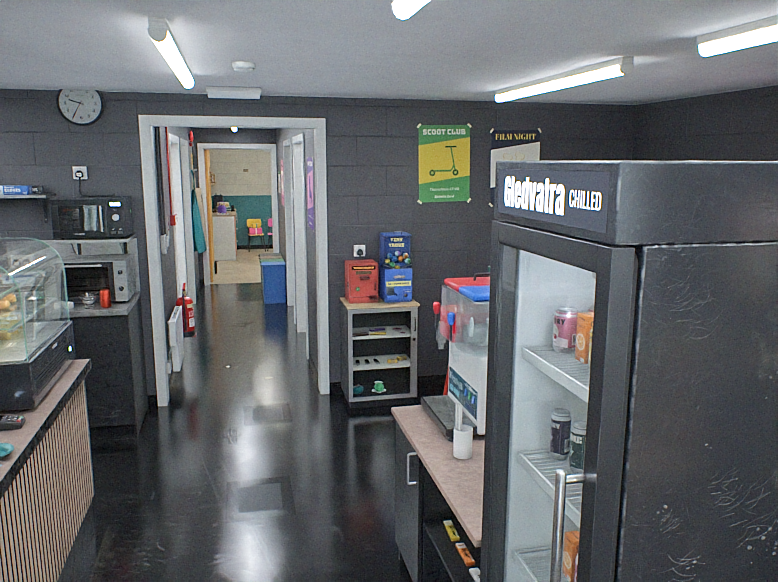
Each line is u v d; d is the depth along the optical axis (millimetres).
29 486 2355
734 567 1385
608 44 2701
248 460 4143
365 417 4846
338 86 4257
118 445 4354
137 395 4552
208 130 9568
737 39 2313
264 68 3441
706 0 1961
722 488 1338
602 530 1291
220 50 2884
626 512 1296
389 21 2273
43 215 4630
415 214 5236
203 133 9560
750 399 1313
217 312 8179
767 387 1316
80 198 4340
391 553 3166
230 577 2979
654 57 3031
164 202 5324
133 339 4479
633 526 1306
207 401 5155
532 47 2778
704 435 1304
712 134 4616
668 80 3879
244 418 4818
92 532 3307
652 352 1240
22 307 2454
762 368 1305
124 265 4390
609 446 1258
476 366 2603
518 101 5253
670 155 5070
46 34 2532
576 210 1306
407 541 2854
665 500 1312
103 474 3951
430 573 2706
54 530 2630
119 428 4498
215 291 9492
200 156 9595
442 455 2486
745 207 1227
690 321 1247
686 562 1353
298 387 5482
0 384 2468
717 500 1341
